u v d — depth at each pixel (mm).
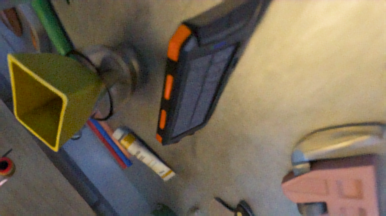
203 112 199
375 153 127
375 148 125
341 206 146
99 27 217
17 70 155
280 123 154
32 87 189
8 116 320
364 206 137
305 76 122
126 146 374
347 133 118
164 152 356
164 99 159
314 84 122
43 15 245
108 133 426
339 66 112
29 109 217
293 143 157
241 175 251
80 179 524
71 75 163
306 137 138
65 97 147
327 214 158
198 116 202
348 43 107
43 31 289
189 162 323
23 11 262
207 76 141
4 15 334
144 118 321
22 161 342
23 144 339
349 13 103
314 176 145
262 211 261
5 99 418
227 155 246
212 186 321
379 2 98
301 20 111
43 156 358
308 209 164
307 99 129
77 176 520
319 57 114
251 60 136
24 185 348
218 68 137
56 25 253
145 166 449
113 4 183
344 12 103
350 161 130
